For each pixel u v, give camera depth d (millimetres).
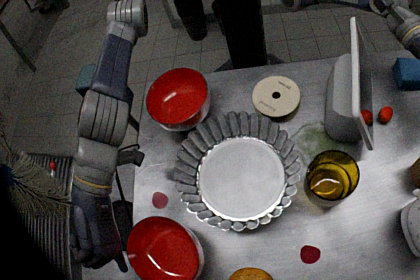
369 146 389
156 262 313
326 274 314
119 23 408
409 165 412
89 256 207
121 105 301
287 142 412
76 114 1562
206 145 451
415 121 463
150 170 438
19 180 290
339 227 362
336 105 410
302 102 511
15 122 1508
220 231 370
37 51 2106
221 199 404
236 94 532
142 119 507
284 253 343
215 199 404
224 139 468
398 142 442
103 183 261
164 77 489
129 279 593
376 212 369
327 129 446
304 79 544
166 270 305
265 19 1989
